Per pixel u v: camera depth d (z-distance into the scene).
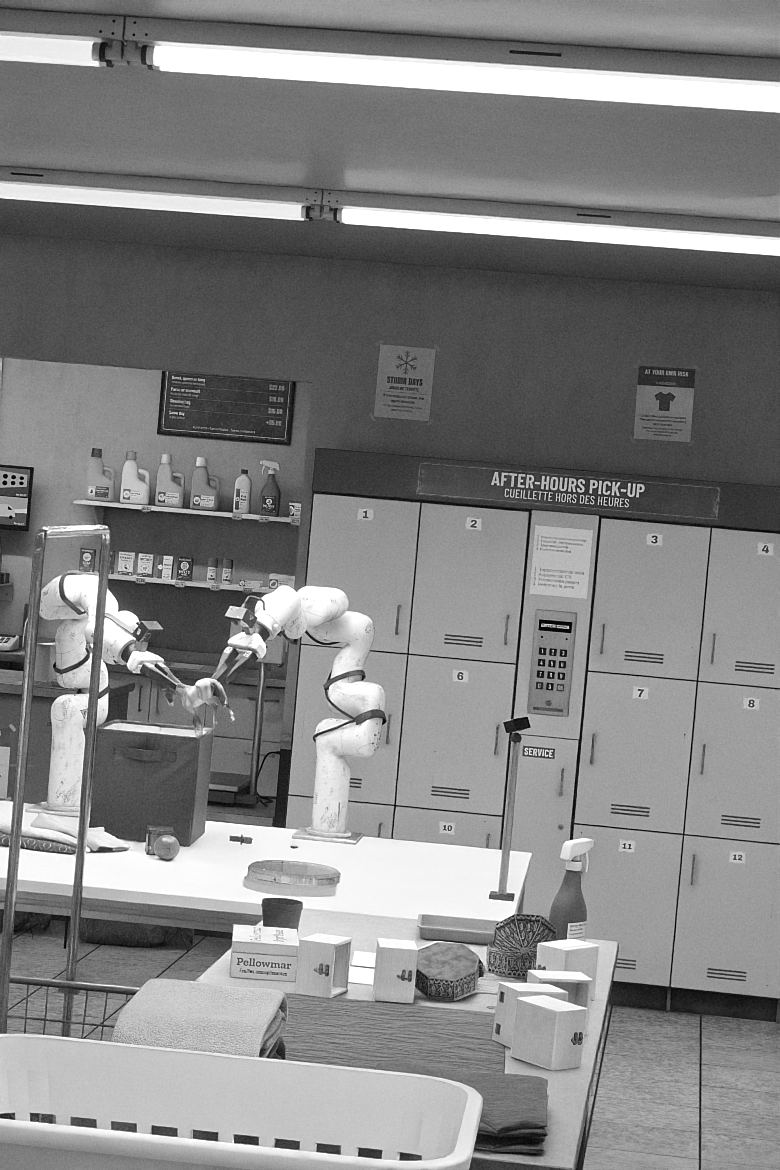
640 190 7.097
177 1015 3.865
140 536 12.461
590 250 8.842
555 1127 3.909
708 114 5.672
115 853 6.398
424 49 5.000
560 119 5.930
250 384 12.372
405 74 5.012
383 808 9.521
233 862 6.418
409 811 9.512
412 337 9.969
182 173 7.623
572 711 9.431
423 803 9.504
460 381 9.951
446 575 9.473
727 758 9.366
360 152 6.807
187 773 6.604
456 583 9.469
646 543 9.382
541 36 4.907
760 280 9.393
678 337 9.847
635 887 9.418
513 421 9.931
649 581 9.384
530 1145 3.740
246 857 6.523
